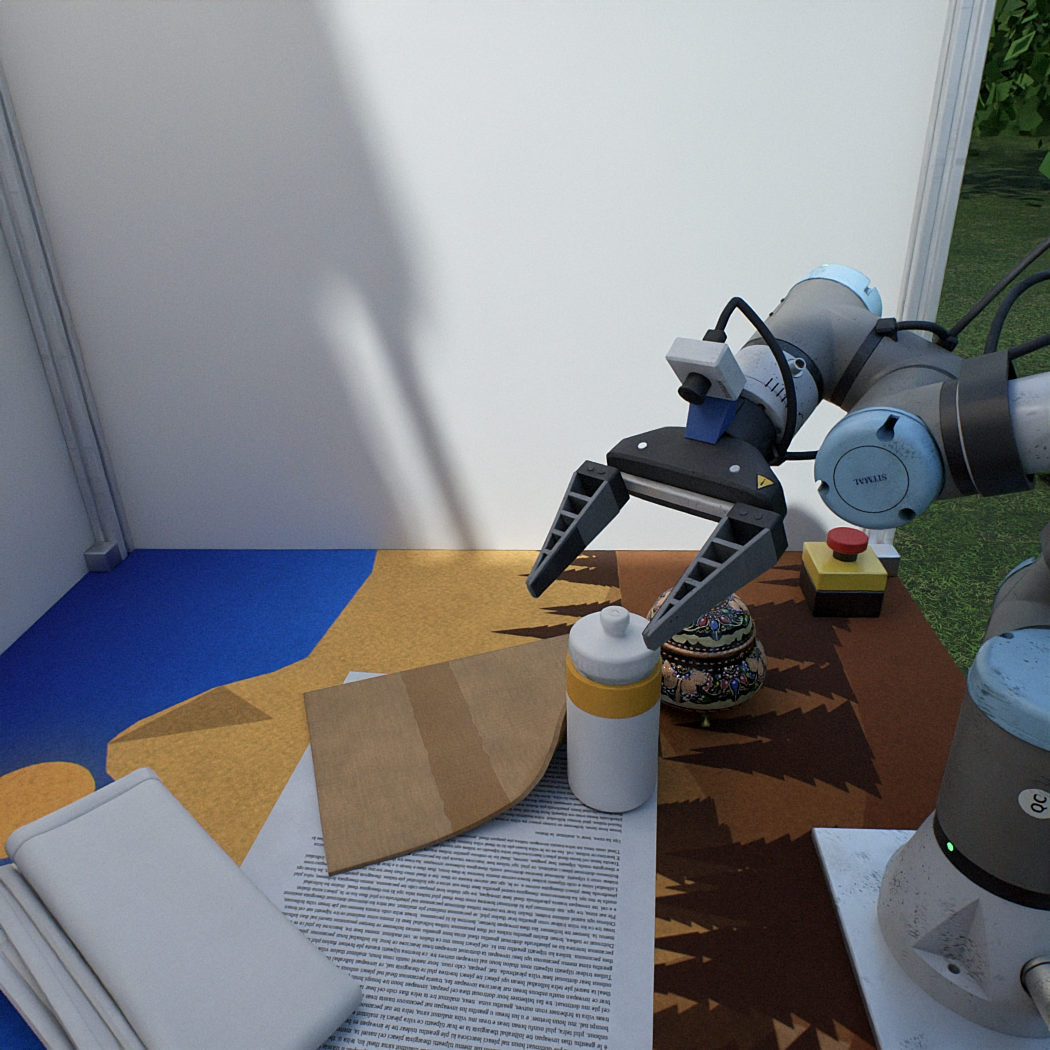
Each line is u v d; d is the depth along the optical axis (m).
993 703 0.428
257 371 0.936
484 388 0.928
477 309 0.889
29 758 0.713
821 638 0.833
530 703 0.750
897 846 0.589
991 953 0.461
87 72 0.810
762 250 0.843
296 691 0.783
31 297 0.884
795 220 0.828
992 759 0.435
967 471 0.419
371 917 0.561
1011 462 0.404
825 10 0.747
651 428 0.936
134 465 1.000
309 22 0.778
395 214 0.850
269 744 0.719
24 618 0.889
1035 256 0.510
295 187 0.845
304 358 0.926
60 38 0.798
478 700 0.756
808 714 0.731
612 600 0.909
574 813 0.637
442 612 0.898
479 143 0.815
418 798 0.651
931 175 0.776
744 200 0.823
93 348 0.937
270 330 0.914
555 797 0.653
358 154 0.827
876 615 0.861
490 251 0.861
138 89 0.814
